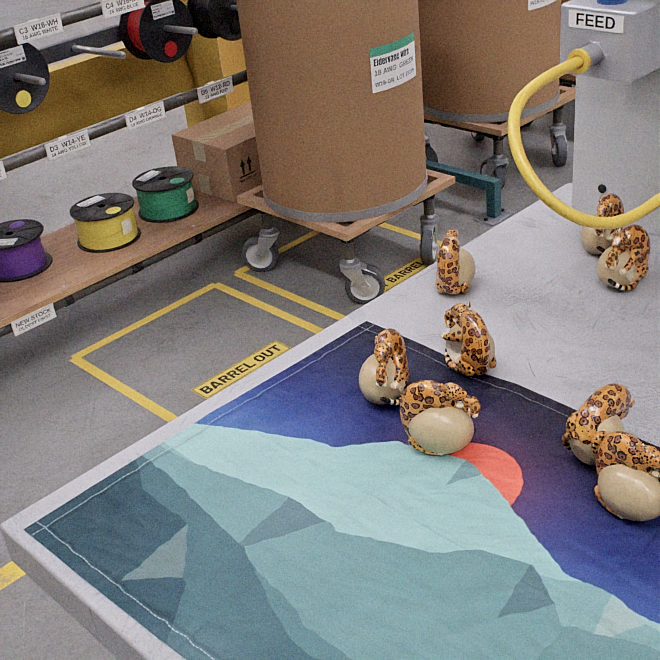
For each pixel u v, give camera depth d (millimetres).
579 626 482
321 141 2266
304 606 512
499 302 755
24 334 2508
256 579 531
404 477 590
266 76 2247
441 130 3440
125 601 527
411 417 600
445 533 546
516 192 2945
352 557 539
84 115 2802
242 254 2647
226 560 546
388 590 516
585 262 795
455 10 2700
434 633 489
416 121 2356
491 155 3205
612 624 482
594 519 545
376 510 567
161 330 2458
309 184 2334
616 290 753
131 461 630
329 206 2350
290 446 625
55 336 2484
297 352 722
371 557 537
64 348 2429
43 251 2459
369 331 736
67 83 2736
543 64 2798
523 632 484
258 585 527
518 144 636
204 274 2692
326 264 2671
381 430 632
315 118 2239
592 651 470
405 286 790
